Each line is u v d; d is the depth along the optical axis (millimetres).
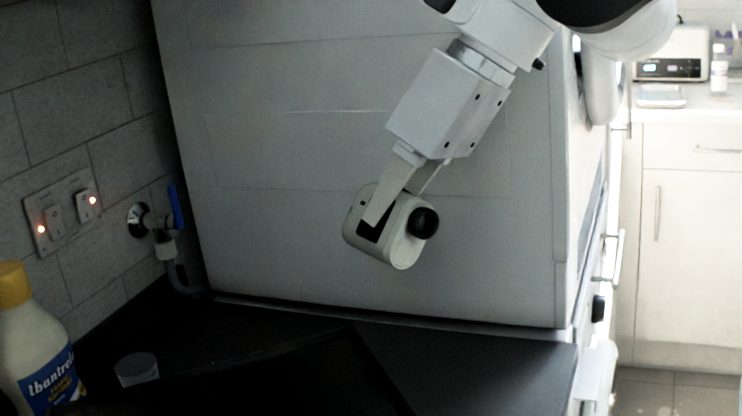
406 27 779
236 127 926
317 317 977
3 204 753
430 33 771
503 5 594
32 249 797
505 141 785
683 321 1968
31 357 673
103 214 911
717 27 2112
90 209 870
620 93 986
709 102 1776
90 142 882
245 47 873
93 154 889
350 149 870
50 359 696
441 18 758
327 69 840
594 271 1155
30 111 784
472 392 775
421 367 834
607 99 857
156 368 815
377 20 789
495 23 599
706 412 1891
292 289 999
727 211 1794
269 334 947
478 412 740
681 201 1839
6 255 759
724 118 1670
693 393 1982
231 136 935
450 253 872
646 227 1909
